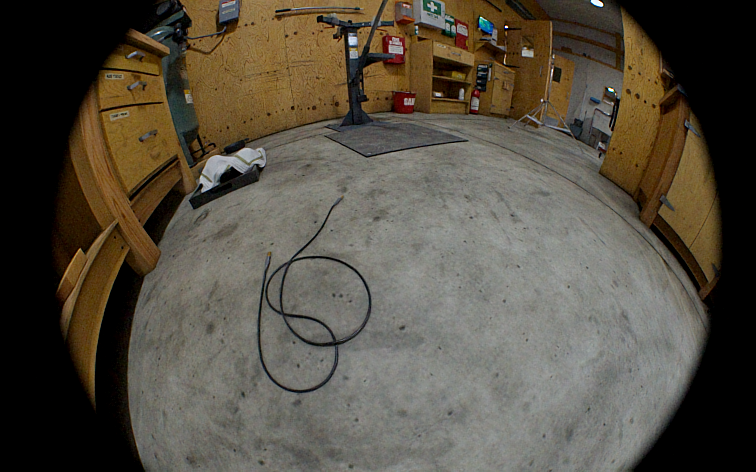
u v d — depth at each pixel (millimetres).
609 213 478
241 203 530
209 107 982
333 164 697
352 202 486
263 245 381
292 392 184
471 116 2054
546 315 242
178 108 557
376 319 264
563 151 1216
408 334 247
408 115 1738
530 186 573
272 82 1190
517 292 281
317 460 121
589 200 539
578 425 98
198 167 841
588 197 559
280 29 846
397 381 201
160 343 182
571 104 2689
